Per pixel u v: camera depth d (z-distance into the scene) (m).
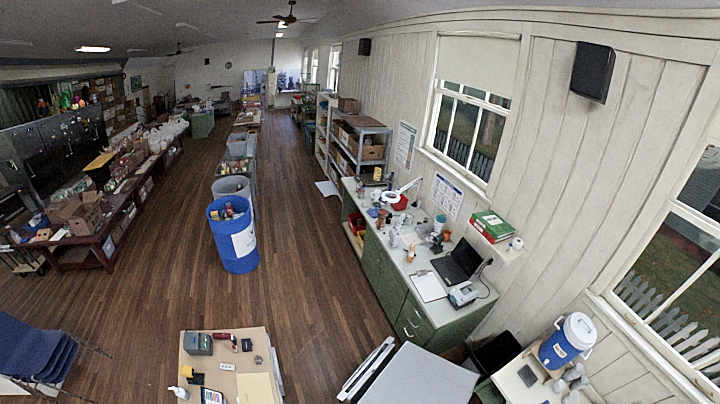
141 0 1.660
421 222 2.662
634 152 0.729
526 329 1.493
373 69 3.726
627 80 0.670
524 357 1.183
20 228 1.328
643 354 0.572
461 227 2.306
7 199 1.600
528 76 1.345
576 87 0.897
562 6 0.850
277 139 7.190
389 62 3.228
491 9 1.394
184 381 0.955
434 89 2.482
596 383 0.792
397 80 3.097
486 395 1.275
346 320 2.437
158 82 9.873
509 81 1.538
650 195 0.647
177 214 3.535
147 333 1.652
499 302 1.835
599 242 0.975
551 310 1.291
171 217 3.434
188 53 7.971
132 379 1.172
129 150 3.633
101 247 1.958
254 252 2.820
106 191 2.466
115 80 5.530
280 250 3.250
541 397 0.902
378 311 2.579
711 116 0.347
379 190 2.930
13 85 1.724
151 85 9.054
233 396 0.989
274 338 2.106
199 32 5.039
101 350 1.138
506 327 1.708
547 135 1.307
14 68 1.568
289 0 3.292
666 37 0.417
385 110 3.538
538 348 1.133
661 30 0.422
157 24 2.969
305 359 1.963
